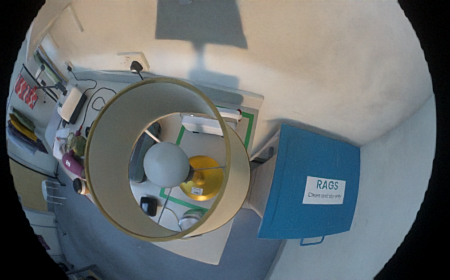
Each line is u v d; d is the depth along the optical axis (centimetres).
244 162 16.4
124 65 45.5
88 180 7.9
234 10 23.1
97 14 22.3
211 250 33.7
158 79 11.6
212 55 37.3
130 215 12.3
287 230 37.8
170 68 46.5
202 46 34.9
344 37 17.9
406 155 16.4
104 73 53.6
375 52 14.7
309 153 48.5
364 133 43.2
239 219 112.5
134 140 22.8
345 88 30.1
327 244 46.4
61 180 107.1
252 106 51.7
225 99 52.4
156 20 27.9
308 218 38.6
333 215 37.5
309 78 33.7
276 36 26.3
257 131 75.7
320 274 31.2
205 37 31.9
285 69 34.3
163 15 26.4
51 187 82.3
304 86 37.2
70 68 51.3
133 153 36.8
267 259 92.3
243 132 49.5
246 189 19.1
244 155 18.2
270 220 39.8
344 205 38.5
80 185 29.8
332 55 23.8
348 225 34.0
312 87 36.1
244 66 38.2
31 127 43.8
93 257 65.6
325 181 43.8
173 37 33.3
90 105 54.3
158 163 12.5
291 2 17.3
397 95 17.1
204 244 34.6
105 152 13.1
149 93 14.5
